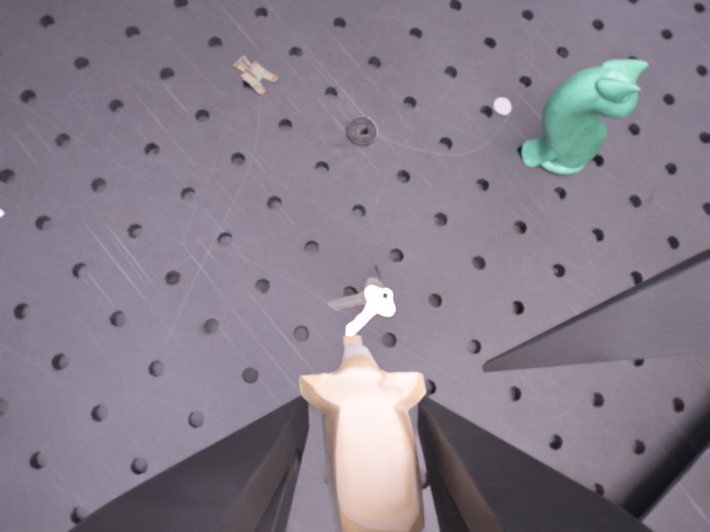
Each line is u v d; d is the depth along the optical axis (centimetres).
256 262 44.0
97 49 46.4
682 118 51.3
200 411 41.2
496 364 11.3
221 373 41.9
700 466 39.7
